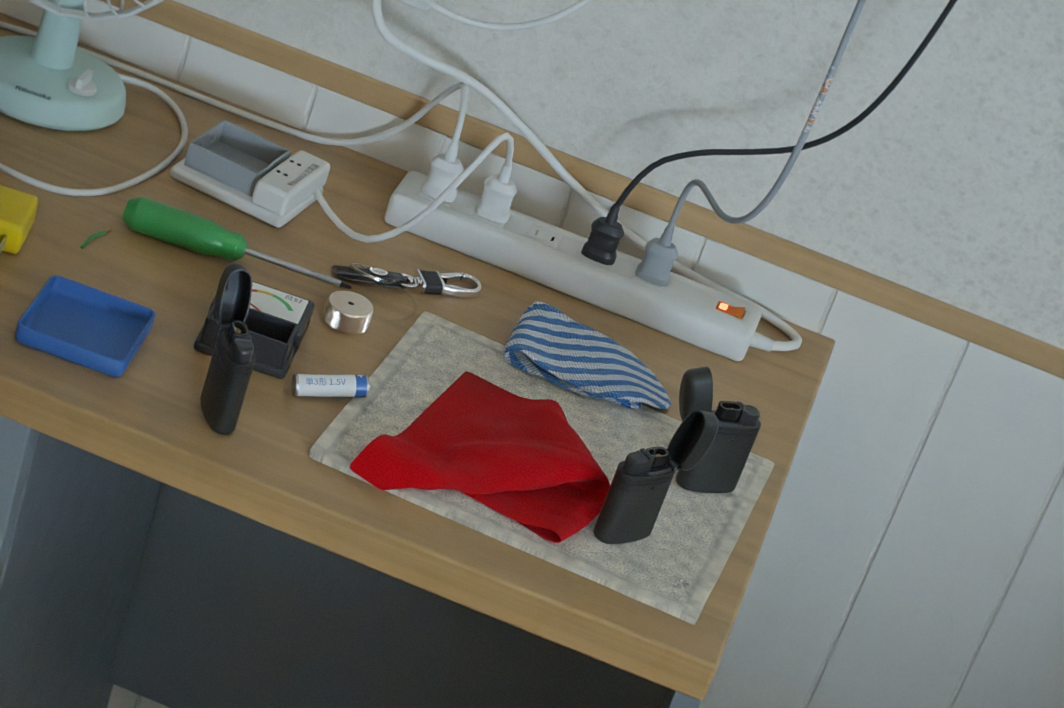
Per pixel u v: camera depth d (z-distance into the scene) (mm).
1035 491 2206
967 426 2196
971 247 2132
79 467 2042
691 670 1798
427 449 1890
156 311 1947
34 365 1850
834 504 2255
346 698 2421
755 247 2172
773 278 2182
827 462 2240
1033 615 2254
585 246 2126
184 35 2215
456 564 1806
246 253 2021
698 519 1918
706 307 2118
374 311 2030
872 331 2181
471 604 1817
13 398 1835
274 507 1821
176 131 2165
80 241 1994
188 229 2011
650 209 2180
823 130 2121
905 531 2250
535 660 2356
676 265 2186
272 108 2224
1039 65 2057
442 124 2191
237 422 1864
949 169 2109
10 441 1869
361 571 2359
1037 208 2106
